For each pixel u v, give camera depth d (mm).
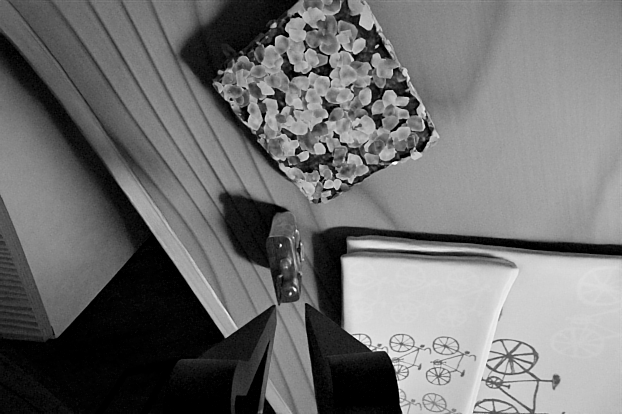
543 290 232
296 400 347
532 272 226
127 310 1857
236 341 145
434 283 236
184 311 1802
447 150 208
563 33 174
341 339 144
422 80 191
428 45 183
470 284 231
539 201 215
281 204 241
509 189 214
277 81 181
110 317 1903
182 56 203
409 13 177
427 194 223
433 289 239
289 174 205
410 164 215
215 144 227
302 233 251
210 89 210
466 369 272
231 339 147
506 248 228
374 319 258
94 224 787
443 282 234
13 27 210
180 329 1874
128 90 217
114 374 2156
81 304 794
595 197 209
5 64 551
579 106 188
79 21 202
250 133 220
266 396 351
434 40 181
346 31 166
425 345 268
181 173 241
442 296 241
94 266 813
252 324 161
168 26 196
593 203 211
